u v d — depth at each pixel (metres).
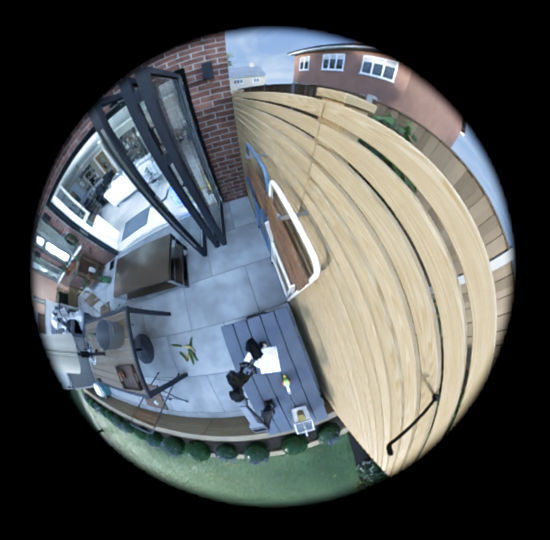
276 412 0.726
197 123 0.825
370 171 0.160
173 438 0.500
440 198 0.071
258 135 0.563
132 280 1.187
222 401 1.136
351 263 0.309
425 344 0.119
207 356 1.344
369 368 0.296
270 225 0.706
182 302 1.555
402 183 0.120
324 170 0.287
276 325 0.983
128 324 0.755
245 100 0.453
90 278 1.210
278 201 0.708
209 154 1.234
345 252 0.337
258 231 1.893
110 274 1.652
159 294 1.578
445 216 0.073
